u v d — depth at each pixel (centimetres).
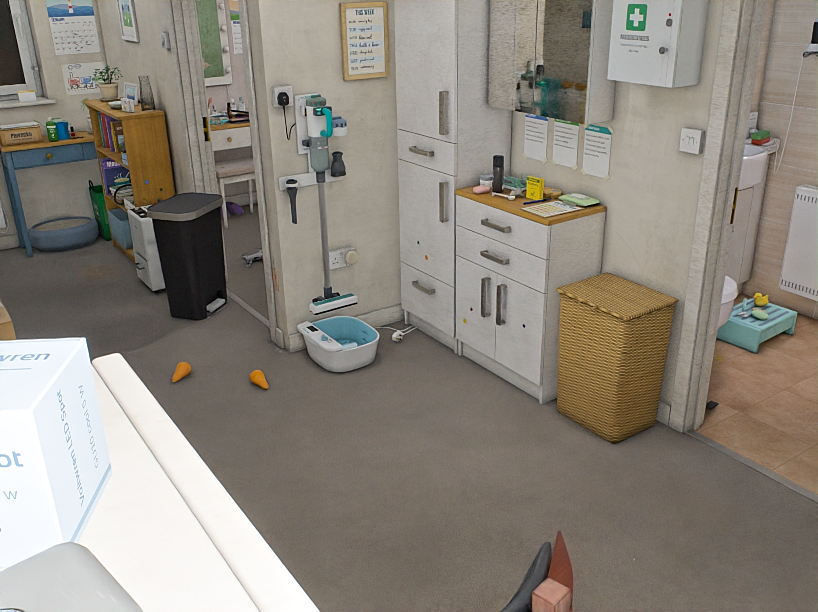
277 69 350.3
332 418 342.3
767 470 301.5
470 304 373.8
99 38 553.4
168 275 432.7
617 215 329.1
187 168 462.6
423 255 396.8
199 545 27.9
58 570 21.2
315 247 391.1
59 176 567.3
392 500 288.9
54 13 532.5
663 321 309.5
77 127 563.7
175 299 438.4
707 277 299.7
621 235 329.9
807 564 254.6
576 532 270.9
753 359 386.4
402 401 354.7
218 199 435.9
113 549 27.8
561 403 340.0
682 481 296.5
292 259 385.7
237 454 318.0
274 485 298.5
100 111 489.4
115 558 27.4
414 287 411.4
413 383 369.9
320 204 372.2
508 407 348.3
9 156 517.1
